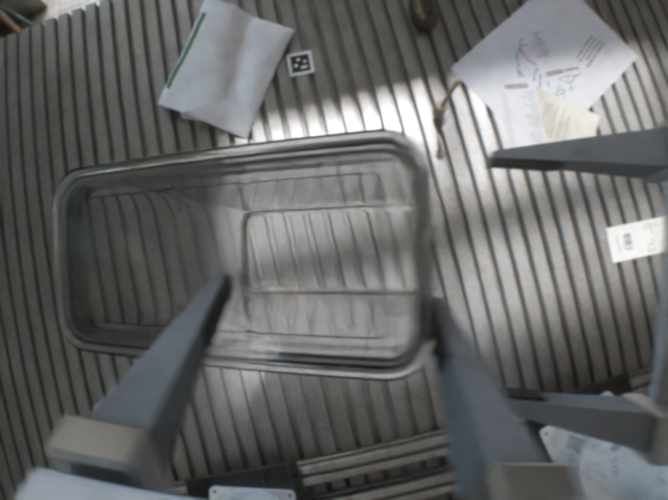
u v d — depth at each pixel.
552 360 0.592
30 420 0.592
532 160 0.166
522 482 0.088
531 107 0.610
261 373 0.602
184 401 0.120
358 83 0.622
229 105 0.614
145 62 0.635
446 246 0.598
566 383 0.577
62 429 0.085
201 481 0.544
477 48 0.621
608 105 0.609
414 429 0.589
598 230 0.594
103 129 0.628
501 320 0.587
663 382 0.157
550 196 0.607
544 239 0.601
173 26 0.639
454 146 0.610
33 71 0.642
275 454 0.580
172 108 0.610
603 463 0.444
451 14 0.628
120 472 0.082
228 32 0.616
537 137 0.606
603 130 0.606
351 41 0.628
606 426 0.150
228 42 0.616
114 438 0.086
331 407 0.595
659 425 0.141
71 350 0.600
